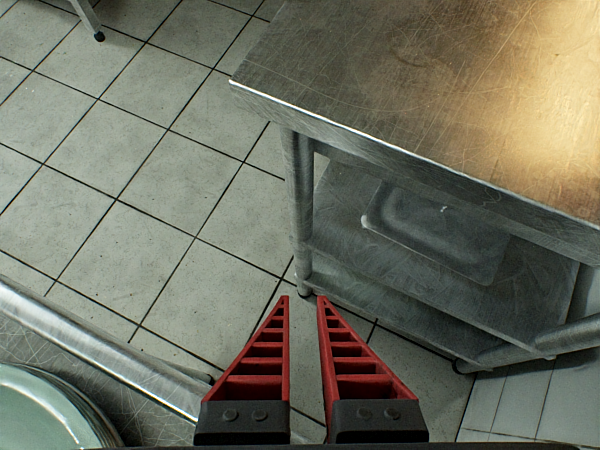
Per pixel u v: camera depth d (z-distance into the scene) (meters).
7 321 0.342
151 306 1.233
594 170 0.369
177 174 1.404
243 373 0.156
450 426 1.104
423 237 0.803
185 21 1.673
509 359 0.838
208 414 0.129
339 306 1.228
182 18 1.680
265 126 1.476
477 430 0.987
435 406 1.123
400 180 0.545
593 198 0.358
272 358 0.156
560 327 0.664
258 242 1.308
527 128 0.386
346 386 0.147
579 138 0.382
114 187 1.387
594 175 0.367
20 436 0.292
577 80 0.407
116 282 1.262
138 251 1.299
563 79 0.408
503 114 0.393
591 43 0.425
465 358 0.981
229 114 1.497
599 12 0.442
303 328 1.205
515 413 0.843
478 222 0.812
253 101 0.420
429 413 1.116
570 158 0.374
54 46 1.628
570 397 0.686
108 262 1.286
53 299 1.243
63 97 1.532
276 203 1.359
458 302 0.757
